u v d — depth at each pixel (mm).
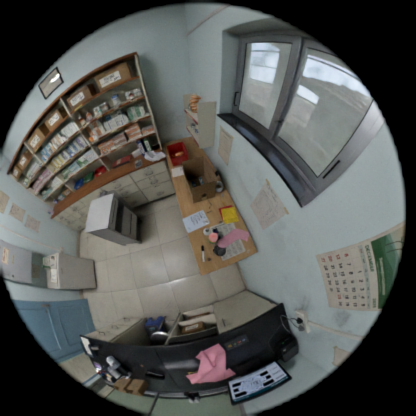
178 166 1298
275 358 340
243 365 357
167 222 1926
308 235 369
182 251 1714
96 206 1105
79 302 1023
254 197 743
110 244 1767
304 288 393
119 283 1470
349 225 172
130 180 1423
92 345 348
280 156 484
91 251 1693
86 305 1138
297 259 452
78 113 574
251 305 833
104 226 989
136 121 961
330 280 238
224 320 749
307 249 380
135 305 1325
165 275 1559
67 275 872
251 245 887
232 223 978
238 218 995
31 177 527
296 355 264
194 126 1164
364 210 112
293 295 480
